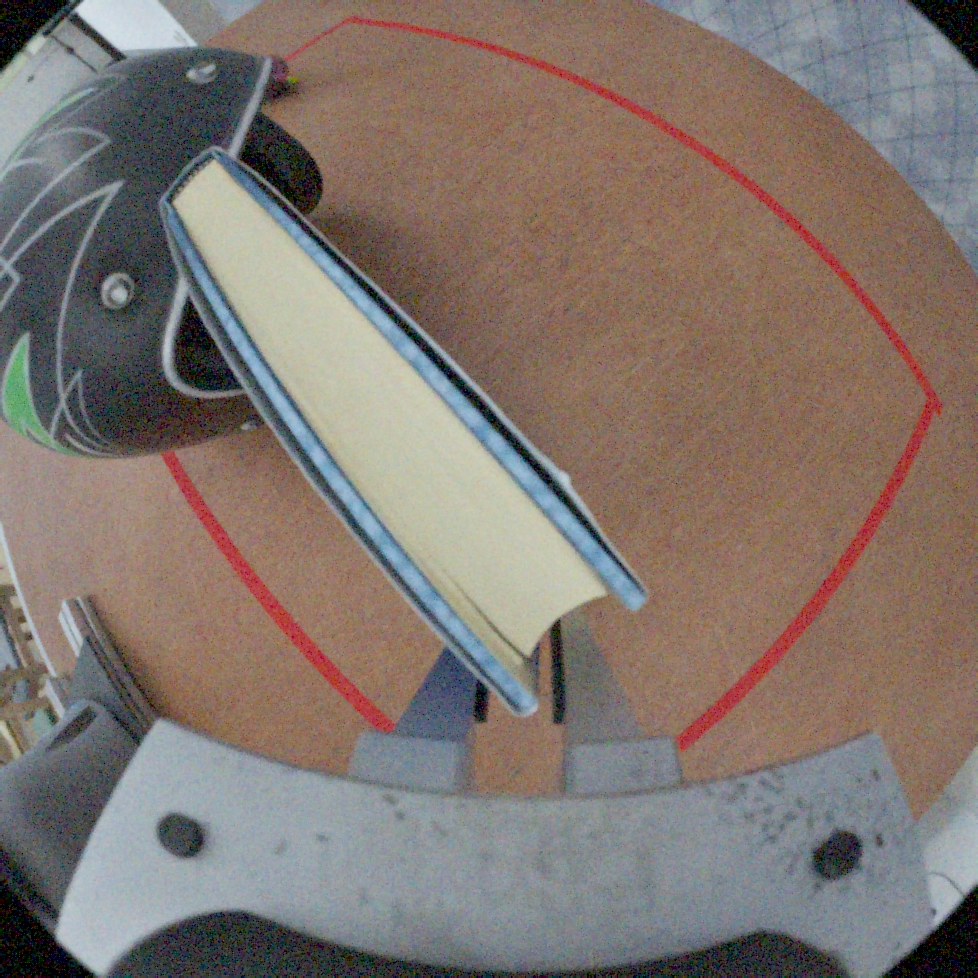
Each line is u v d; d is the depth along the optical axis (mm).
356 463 67
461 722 65
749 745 246
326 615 289
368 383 67
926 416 233
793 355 254
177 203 76
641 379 268
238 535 300
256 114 105
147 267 105
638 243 271
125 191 82
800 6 127
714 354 263
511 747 269
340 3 338
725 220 263
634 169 273
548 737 266
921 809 192
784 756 240
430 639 279
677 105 270
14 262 64
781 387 255
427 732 62
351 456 67
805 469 251
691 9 247
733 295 262
